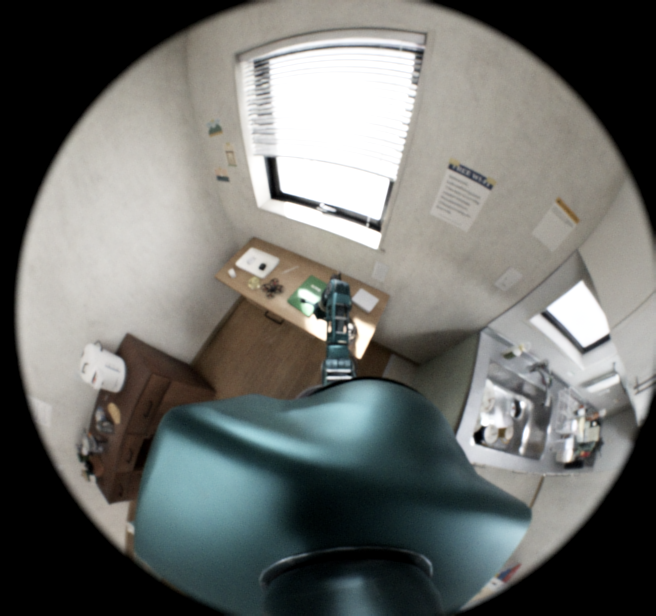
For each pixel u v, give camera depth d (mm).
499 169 316
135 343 717
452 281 744
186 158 620
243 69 261
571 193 189
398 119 365
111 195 337
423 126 338
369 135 448
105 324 544
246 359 1537
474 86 156
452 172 411
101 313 505
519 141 210
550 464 427
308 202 931
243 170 744
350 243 877
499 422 777
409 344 1375
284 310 957
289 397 1424
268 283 1028
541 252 398
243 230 1208
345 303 599
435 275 772
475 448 572
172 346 1146
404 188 540
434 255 696
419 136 370
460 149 340
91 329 444
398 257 804
